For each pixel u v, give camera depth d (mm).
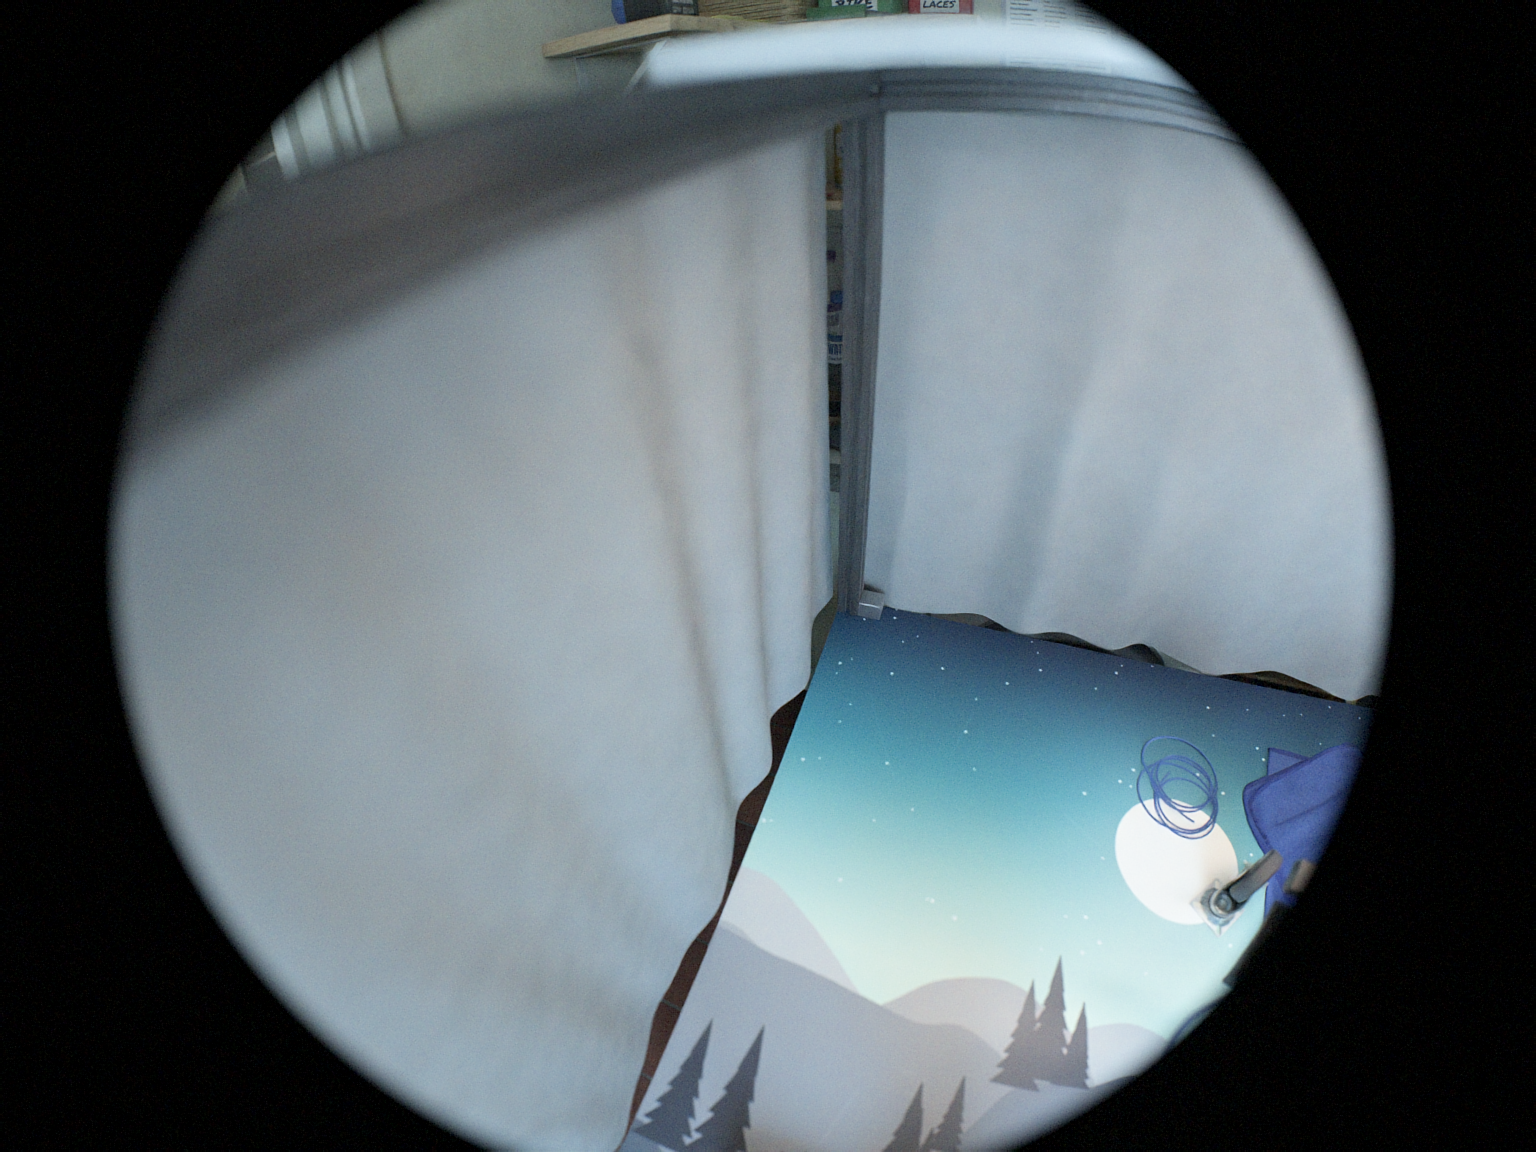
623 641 385
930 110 543
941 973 619
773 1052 577
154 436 86
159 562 129
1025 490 812
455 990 261
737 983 635
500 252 156
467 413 236
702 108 236
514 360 253
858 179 580
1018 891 676
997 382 723
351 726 200
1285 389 585
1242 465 669
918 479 850
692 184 357
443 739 250
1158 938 605
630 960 516
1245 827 680
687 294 388
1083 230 568
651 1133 520
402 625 222
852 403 761
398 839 227
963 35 201
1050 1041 546
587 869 410
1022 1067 532
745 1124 524
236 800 155
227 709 153
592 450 311
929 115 547
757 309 503
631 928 506
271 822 168
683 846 560
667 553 407
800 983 629
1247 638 800
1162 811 717
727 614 587
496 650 284
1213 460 670
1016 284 636
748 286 473
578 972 412
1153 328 606
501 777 297
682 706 484
